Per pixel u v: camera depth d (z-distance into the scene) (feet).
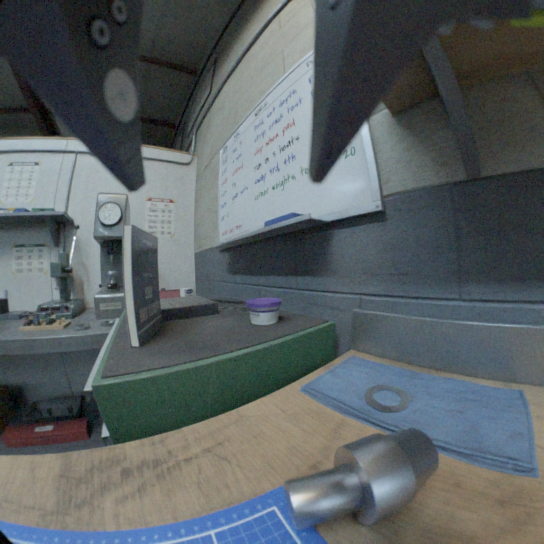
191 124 5.867
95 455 0.331
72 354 2.848
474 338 0.681
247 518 0.255
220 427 0.599
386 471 0.244
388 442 0.310
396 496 0.203
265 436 0.563
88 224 3.229
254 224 2.367
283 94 1.842
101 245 2.833
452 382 0.662
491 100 0.523
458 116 0.542
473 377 0.654
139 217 3.986
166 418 0.670
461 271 0.816
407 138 0.977
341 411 0.666
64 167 2.732
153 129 10.803
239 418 0.658
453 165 0.792
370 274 1.274
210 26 4.606
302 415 0.672
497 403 0.427
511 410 0.354
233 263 2.959
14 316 1.619
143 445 0.443
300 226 1.592
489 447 0.277
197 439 0.524
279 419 0.655
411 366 0.922
